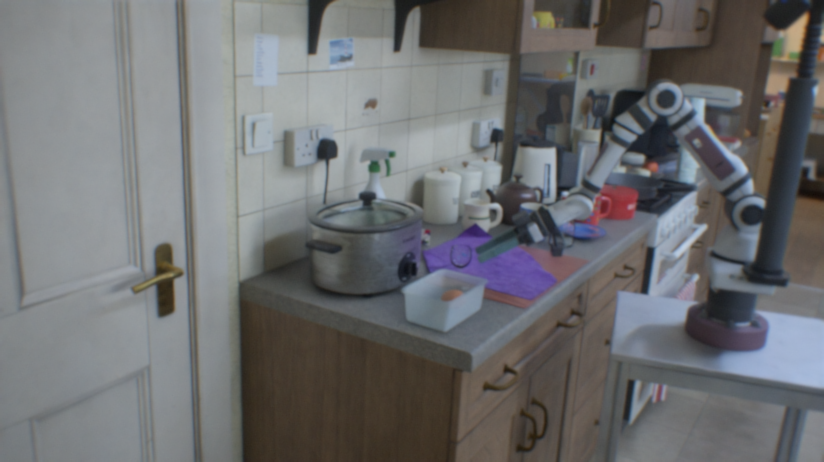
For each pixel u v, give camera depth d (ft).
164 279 4.632
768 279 4.775
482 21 6.554
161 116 4.629
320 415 5.344
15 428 4.186
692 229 9.799
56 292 4.262
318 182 6.063
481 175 7.577
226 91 5.044
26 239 4.070
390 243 5.240
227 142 5.142
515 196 7.200
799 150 4.592
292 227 5.891
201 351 5.243
